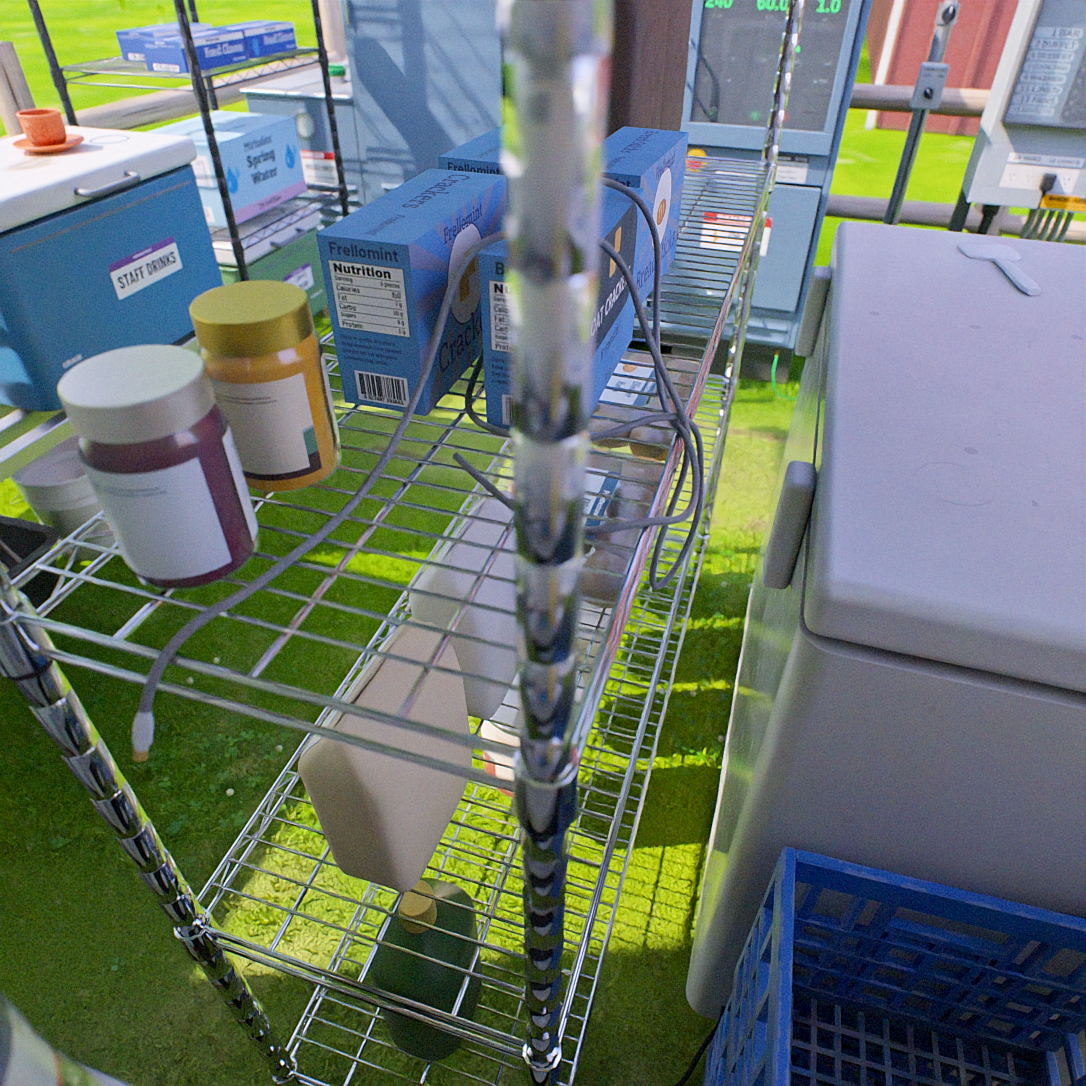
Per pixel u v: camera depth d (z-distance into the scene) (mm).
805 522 726
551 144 180
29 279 1460
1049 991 782
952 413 758
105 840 1302
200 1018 1094
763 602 1159
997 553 590
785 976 623
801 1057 967
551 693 306
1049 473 677
